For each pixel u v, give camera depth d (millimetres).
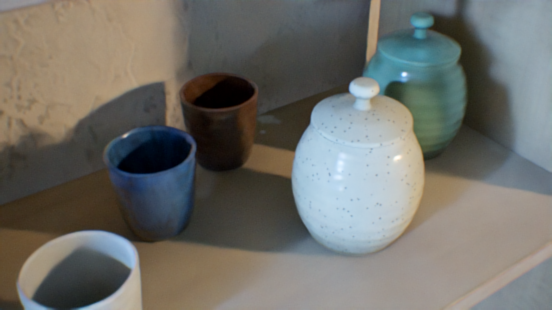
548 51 592
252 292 502
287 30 737
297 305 491
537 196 602
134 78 650
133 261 417
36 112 606
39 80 593
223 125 589
